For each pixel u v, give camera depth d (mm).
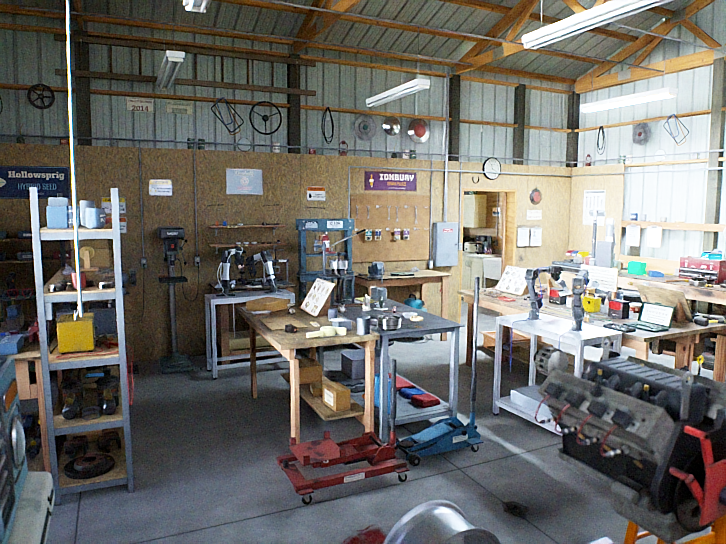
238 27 6227
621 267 7693
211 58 6230
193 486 3409
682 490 1821
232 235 6424
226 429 4304
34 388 3178
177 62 4489
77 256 3011
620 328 4064
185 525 2981
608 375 2175
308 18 5989
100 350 3297
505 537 2893
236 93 6393
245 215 6464
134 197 5916
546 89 8252
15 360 3094
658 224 7213
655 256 7435
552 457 3838
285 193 6644
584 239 8421
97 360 3154
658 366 2300
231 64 6338
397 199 7288
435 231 7554
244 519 3053
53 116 5606
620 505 2096
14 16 5359
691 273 6553
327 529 2968
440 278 7113
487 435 4221
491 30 6766
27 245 5517
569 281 5495
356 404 4293
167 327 6218
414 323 4327
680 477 1769
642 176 7564
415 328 4151
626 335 3991
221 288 5641
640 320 4336
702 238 6798
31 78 5480
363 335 3918
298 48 6348
